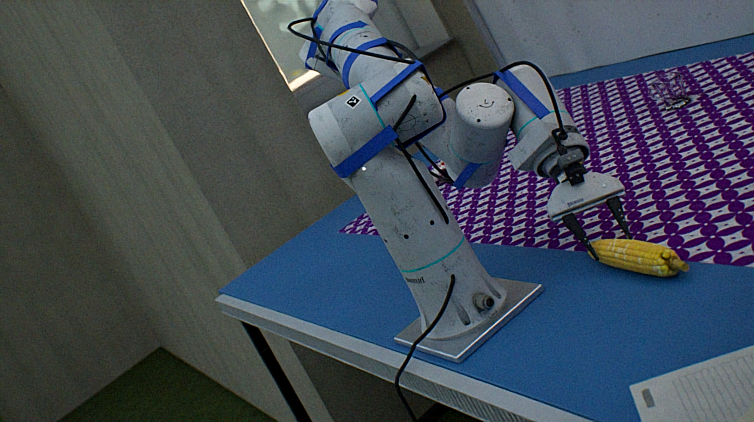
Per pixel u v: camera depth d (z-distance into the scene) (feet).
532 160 4.512
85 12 8.922
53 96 13.160
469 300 4.285
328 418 9.323
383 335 4.867
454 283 4.278
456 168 4.968
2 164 17.225
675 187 4.743
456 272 4.281
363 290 5.731
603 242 4.212
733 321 3.356
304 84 10.361
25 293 17.139
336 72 5.446
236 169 9.042
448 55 10.428
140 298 17.013
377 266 6.043
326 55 5.414
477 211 6.032
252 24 9.323
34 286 17.224
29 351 17.059
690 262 3.917
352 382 9.347
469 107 4.608
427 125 4.272
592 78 7.949
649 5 7.408
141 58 8.733
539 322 4.081
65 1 9.372
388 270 5.844
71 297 17.500
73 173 15.704
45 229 17.430
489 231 5.537
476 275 4.339
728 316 3.401
